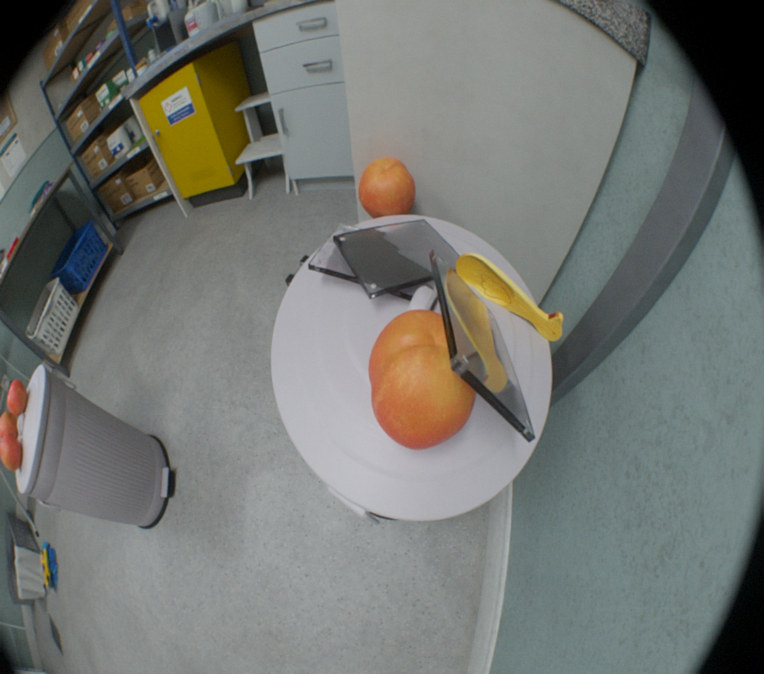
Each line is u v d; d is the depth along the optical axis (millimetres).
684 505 95
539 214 339
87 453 439
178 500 763
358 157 346
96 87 703
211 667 533
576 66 130
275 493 759
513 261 436
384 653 556
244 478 782
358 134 314
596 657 142
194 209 1440
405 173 306
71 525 707
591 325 289
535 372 231
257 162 1447
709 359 81
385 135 310
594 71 118
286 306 290
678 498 108
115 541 696
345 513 723
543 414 218
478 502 199
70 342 1205
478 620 553
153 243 1385
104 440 519
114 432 578
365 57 220
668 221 109
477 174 325
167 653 534
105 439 525
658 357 171
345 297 272
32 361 927
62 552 638
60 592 532
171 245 1321
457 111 256
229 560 685
